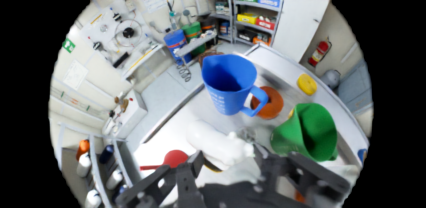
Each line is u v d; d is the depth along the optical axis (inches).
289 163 2.13
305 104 4.96
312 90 10.56
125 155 47.28
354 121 6.39
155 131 12.24
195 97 13.67
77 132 25.29
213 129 4.83
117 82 46.13
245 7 48.11
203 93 13.71
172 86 62.48
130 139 51.62
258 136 10.13
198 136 4.49
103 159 30.78
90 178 16.20
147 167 5.79
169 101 57.64
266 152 3.06
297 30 27.87
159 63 63.55
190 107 13.14
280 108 9.52
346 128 7.19
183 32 51.60
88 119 36.60
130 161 45.10
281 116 10.46
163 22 43.14
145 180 2.03
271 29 41.25
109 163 34.25
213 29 58.12
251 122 10.94
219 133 4.50
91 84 29.96
